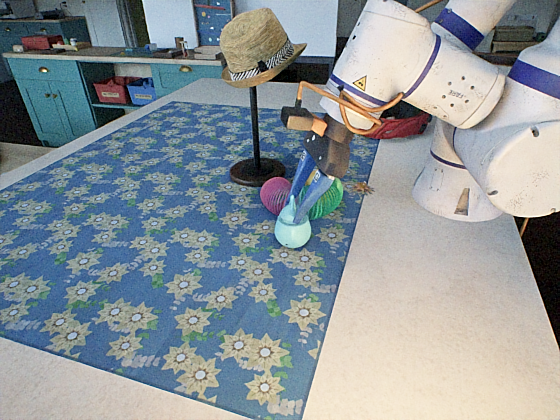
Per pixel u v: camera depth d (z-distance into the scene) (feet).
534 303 1.982
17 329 1.916
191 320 1.937
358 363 1.705
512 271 2.193
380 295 2.058
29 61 9.317
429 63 1.721
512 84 1.819
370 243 2.451
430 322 1.893
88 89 9.386
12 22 16.400
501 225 2.585
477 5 1.957
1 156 5.789
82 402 1.582
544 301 5.420
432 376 1.642
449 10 2.044
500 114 1.861
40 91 9.745
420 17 1.653
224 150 3.794
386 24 1.664
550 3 12.188
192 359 1.740
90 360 1.750
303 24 8.420
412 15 1.636
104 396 1.602
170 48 8.769
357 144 3.839
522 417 1.485
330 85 1.888
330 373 1.667
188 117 4.701
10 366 1.738
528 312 1.932
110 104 9.467
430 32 1.734
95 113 9.715
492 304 1.983
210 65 8.043
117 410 1.549
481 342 1.785
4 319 1.975
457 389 1.589
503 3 1.943
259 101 5.224
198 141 4.016
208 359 1.738
